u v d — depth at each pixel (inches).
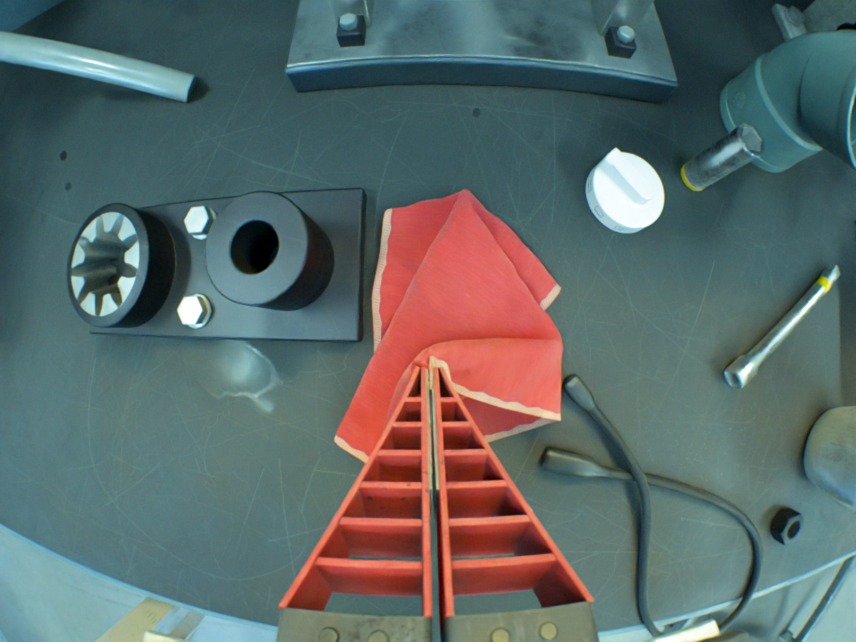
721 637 2.32
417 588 3.75
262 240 7.79
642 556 8.07
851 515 7.89
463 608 8.41
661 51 7.81
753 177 8.65
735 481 8.27
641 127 8.84
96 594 42.50
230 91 9.33
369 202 8.99
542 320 8.46
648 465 8.42
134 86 8.20
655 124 8.83
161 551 8.76
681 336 8.55
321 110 9.17
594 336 8.64
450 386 5.75
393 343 8.22
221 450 8.84
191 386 8.94
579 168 8.84
